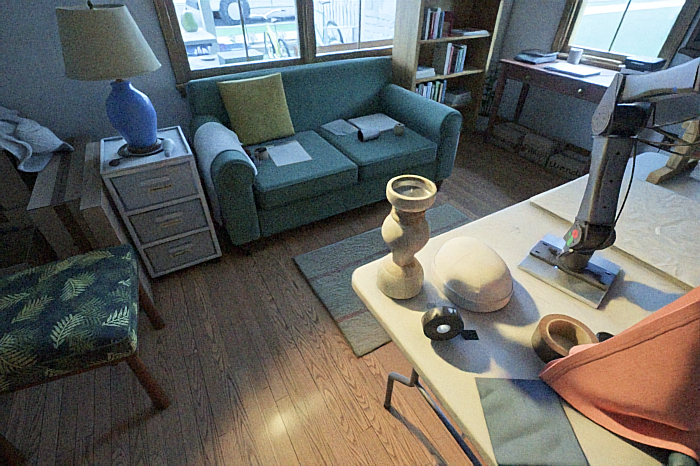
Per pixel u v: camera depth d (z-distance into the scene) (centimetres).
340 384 142.1
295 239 217.0
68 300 111.9
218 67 230.7
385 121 256.1
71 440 125.4
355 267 196.1
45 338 101.0
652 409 54.6
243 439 125.6
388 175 224.1
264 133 222.8
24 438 125.9
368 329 162.6
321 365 148.8
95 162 166.4
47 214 149.2
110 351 104.9
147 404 135.6
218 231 223.5
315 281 186.9
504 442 57.7
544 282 87.3
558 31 291.6
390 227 73.9
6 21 170.9
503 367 68.9
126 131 152.4
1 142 157.6
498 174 284.2
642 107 72.8
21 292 114.6
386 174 219.3
